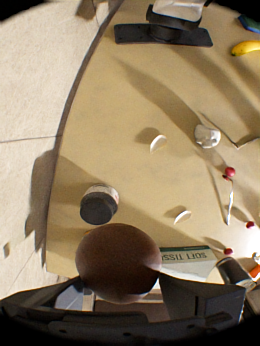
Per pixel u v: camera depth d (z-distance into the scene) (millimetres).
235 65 322
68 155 367
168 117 353
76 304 87
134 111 349
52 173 413
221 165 378
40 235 410
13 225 253
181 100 345
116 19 290
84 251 111
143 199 392
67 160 369
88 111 347
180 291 80
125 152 368
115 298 97
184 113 351
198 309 58
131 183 383
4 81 138
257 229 425
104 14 265
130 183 383
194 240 423
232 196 396
